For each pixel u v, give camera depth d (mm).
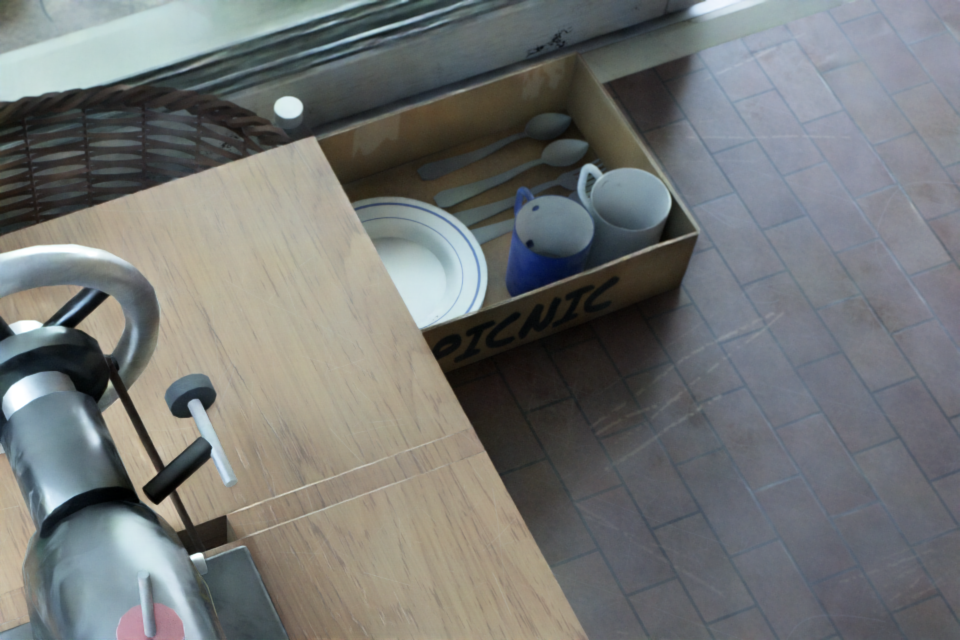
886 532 1819
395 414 982
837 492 1840
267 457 970
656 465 1855
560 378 1903
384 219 1955
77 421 746
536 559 942
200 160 1747
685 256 1904
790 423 1877
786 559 1806
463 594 933
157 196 1049
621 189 1927
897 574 1798
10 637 914
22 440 747
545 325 1902
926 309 1940
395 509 956
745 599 1787
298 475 965
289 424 979
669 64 2095
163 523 740
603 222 1872
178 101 1690
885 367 1907
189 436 976
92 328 1008
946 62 2094
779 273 1962
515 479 1849
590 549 1812
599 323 1934
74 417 747
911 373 1904
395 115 1949
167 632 685
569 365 1910
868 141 2043
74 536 723
